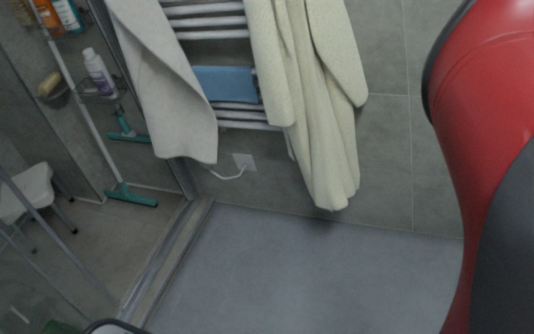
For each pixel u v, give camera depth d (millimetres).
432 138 1291
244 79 1279
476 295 152
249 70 1253
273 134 1540
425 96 242
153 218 1972
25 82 1652
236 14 1236
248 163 1691
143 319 1605
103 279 1791
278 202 1816
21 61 1620
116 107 1758
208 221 1923
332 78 1153
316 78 1109
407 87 1199
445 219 1518
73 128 1914
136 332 1259
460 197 183
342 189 1327
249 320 1549
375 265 1584
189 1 1260
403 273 1532
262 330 1510
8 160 2065
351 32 1095
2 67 1617
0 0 1485
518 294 129
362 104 1212
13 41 1571
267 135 1555
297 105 1171
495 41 190
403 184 1475
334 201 1338
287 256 1704
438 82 216
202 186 1941
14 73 1614
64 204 2191
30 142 1977
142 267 1781
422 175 1413
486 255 145
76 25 1405
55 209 1908
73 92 1634
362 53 1178
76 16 1390
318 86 1152
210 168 1822
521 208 131
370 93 1265
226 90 1339
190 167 1871
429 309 1412
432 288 1462
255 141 1601
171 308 1656
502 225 138
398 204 1556
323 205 1387
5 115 1890
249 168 1710
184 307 1647
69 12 1370
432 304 1421
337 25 1058
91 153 2030
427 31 1056
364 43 1153
